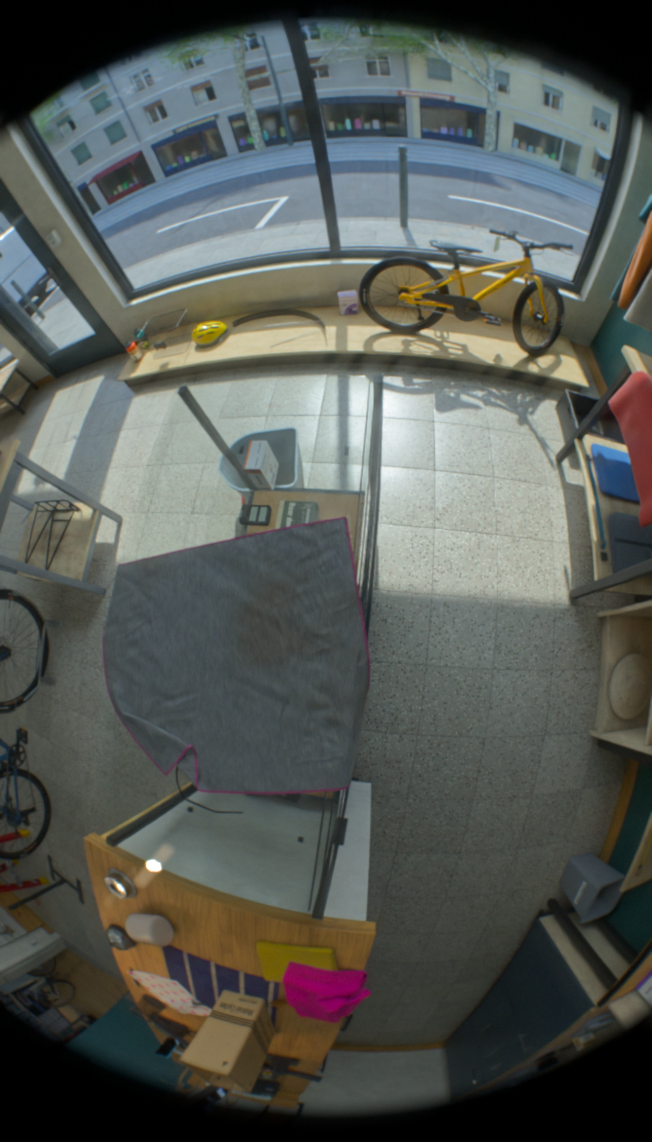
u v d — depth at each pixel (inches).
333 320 67.68
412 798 47.03
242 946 14.10
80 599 63.30
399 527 58.36
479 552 55.59
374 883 43.10
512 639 51.39
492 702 49.38
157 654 19.29
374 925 14.90
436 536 57.19
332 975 12.25
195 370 73.33
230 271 61.18
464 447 60.66
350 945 13.69
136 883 16.14
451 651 52.35
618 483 45.22
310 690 17.79
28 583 67.07
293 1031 9.32
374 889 42.69
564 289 49.37
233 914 15.17
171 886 16.05
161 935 12.91
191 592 19.97
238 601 19.47
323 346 65.47
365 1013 29.19
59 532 58.28
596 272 38.61
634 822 32.16
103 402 78.58
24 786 53.55
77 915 41.37
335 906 17.21
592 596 50.83
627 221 21.00
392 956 36.56
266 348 67.50
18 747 45.33
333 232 50.24
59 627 62.50
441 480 59.55
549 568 53.24
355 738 17.27
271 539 20.14
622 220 21.61
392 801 47.31
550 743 45.87
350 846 27.01
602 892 27.18
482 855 42.03
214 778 17.05
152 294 64.34
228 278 60.96
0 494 34.33
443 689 51.05
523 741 46.83
